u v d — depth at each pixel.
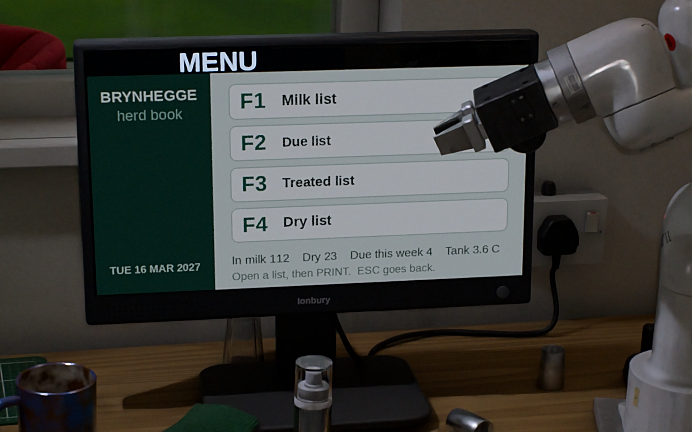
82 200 1.636
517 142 1.488
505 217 1.714
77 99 1.607
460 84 1.666
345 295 1.709
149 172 1.637
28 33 3.655
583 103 1.464
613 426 1.682
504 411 1.749
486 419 1.660
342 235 1.689
